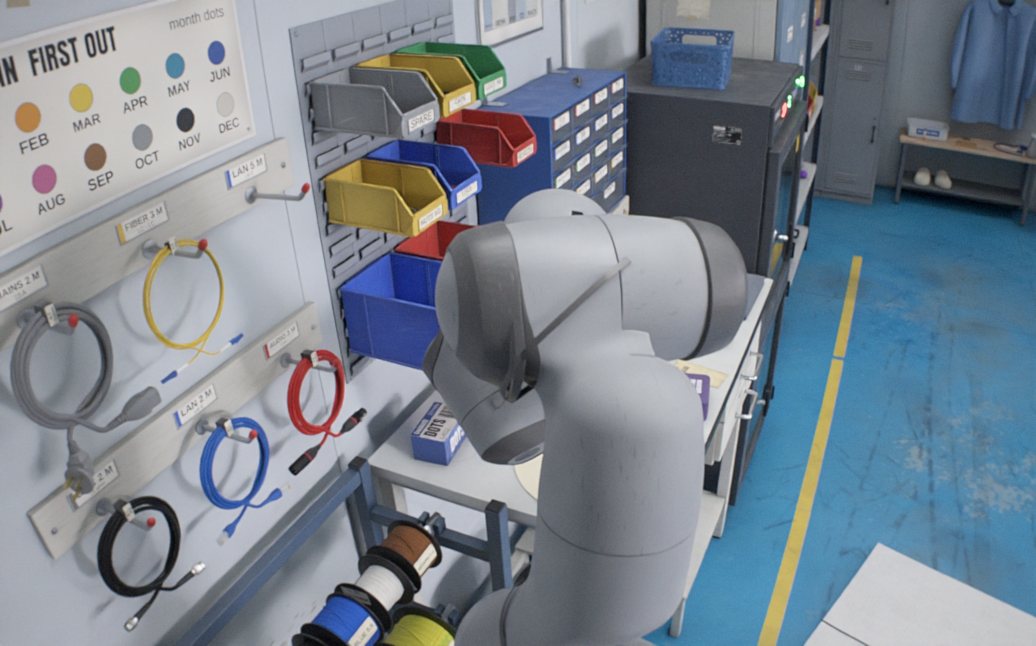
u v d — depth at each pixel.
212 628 1.046
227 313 1.057
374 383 1.434
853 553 2.272
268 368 1.137
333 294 1.268
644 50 2.498
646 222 0.525
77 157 0.782
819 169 4.773
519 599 0.571
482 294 0.482
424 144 1.308
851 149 4.615
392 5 1.247
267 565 1.146
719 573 2.253
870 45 4.259
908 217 4.549
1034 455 2.578
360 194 1.157
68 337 0.821
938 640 1.941
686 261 0.509
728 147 1.854
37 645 0.825
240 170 1.006
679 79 1.981
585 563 0.482
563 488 0.477
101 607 0.917
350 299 1.269
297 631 1.338
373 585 1.176
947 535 2.291
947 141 4.504
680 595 0.520
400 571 1.191
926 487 2.496
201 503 1.069
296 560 1.304
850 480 2.563
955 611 2.019
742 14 2.226
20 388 0.701
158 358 0.955
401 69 1.146
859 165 4.639
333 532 1.395
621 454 0.451
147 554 0.984
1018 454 2.593
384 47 1.253
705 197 1.945
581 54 2.022
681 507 0.472
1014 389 2.943
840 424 2.836
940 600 2.062
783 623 2.068
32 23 0.695
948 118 4.628
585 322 0.489
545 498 0.497
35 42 0.700
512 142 1.484
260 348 1.113
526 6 1.672
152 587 0.902
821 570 2.226
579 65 2.024
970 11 4.149
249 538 1.180
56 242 0.784
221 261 1.028
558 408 0.482
